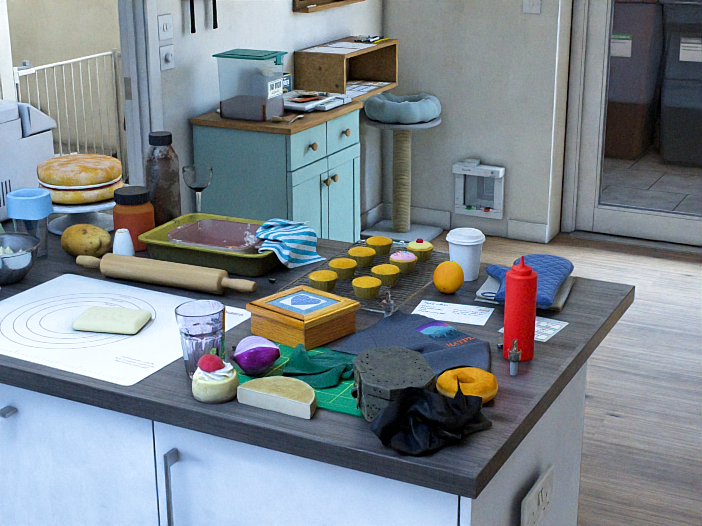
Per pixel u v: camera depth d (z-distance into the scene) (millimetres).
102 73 6686
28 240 2549
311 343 2129
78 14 6643
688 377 4214
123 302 2375
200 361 1935
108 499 2086
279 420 1866
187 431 1952
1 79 5723
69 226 2827
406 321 2258
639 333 4615
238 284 2385
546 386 1984
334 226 4640
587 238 5802
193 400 1937
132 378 2019
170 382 2006
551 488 2030
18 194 2626
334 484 1841
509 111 5625
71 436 2083
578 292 2423
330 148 4523
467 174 5743
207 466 1954
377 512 1818
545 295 2284
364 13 5604
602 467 3584
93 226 2639
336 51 5036
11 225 2898
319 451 1806
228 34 4580
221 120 4348
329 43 5268
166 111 4287
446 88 5741
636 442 3739
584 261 5463
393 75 5447
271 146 4276
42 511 2176
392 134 5949
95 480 2087
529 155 5643
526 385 1988
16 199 2566
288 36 4995
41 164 2814
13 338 2194
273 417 1876
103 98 6735
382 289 2399
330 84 5016
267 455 1887
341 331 2187
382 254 2607
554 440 2110
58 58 6801
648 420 3888
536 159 5633
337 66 4976
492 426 1842
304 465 1858
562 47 5506
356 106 4645
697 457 3642
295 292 2250
